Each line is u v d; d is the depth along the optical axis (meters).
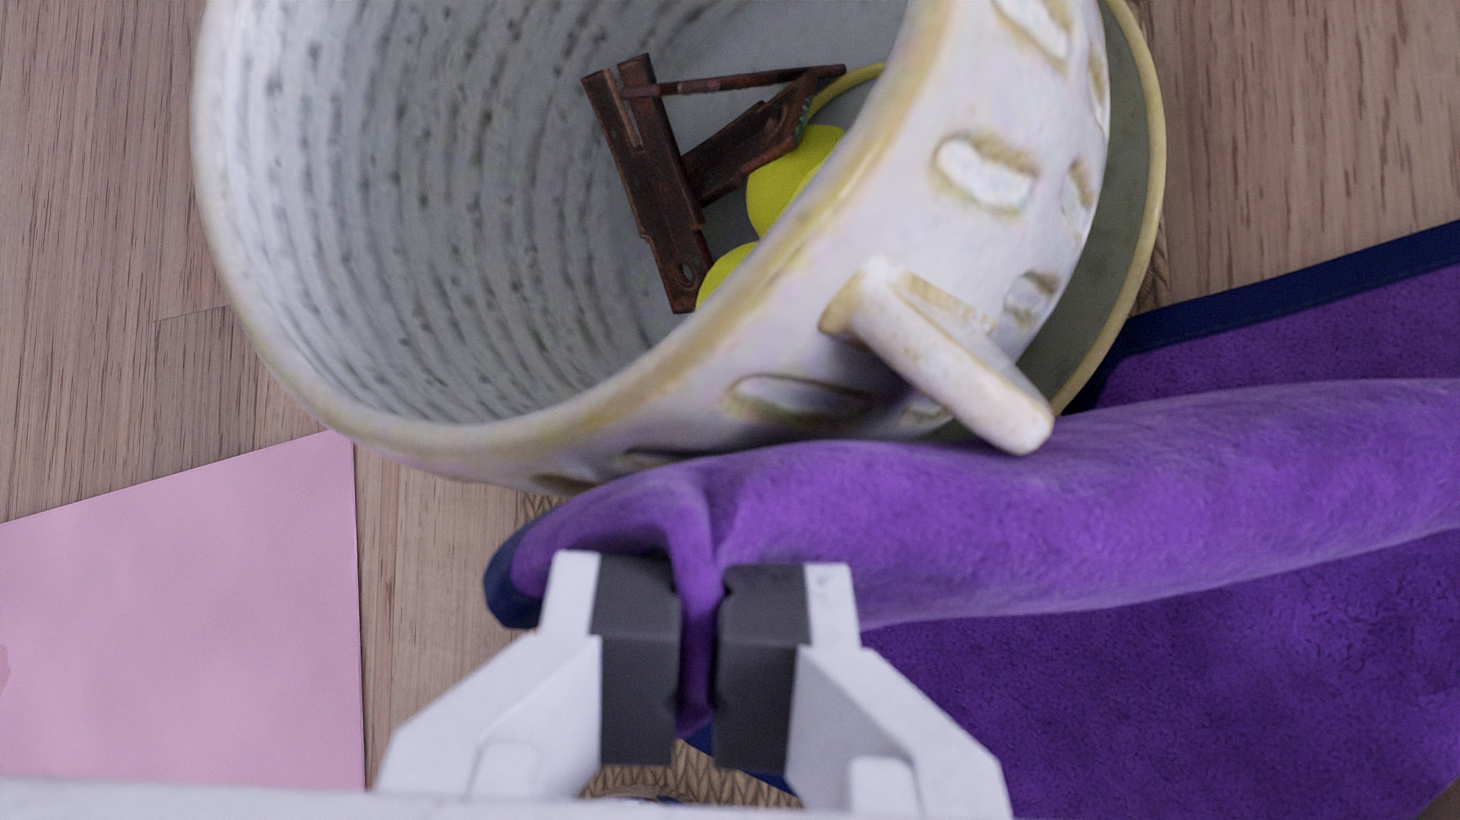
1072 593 0.168
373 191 0.259
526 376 0.265
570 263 0.298
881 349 0.162
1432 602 0.225
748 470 0.151
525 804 0.100
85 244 0.477
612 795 0.299
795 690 0.134
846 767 0.128
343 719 0.369
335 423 0.192
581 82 0.290
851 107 0.292
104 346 0.461
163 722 0.411
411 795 0.101
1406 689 0.223
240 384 0.417
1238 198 0.259
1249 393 0.193
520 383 0.261
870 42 0.292
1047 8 0.180
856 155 0.153
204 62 0.224
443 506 0.362
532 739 0.125
